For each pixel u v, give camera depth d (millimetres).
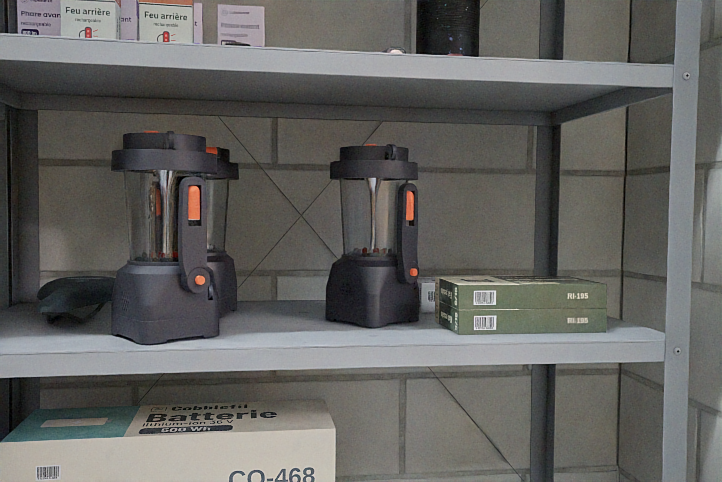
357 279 1041
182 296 909
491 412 1408
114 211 1280
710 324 1167
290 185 1327
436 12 1078
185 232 890
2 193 1248
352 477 1373
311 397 1351
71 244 1271
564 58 1398
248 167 1316
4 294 1256
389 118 1337
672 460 975
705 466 1181
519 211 1398
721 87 1144
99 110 1257
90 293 1073
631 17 1411
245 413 1115
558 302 1005
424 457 1390
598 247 1427
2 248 1252
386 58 892
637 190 1383
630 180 1409
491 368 1404
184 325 913
